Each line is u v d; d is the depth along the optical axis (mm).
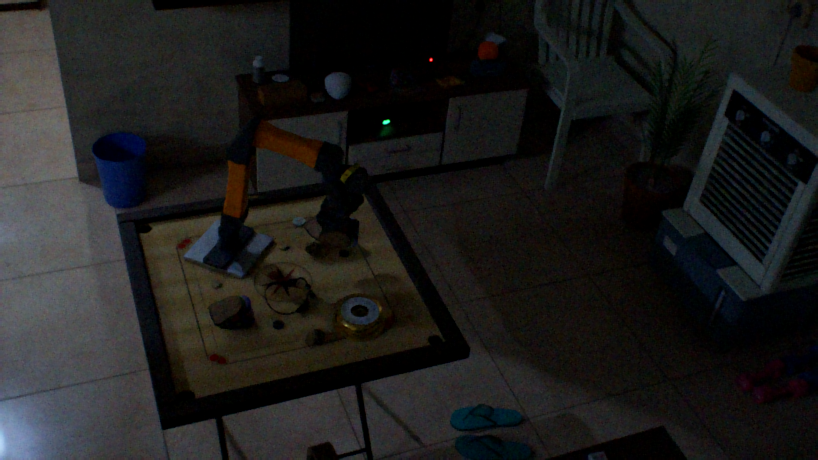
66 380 3077
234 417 3024
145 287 2501
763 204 3241
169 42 3707
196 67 3824
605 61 4400
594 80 4237
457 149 4139
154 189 3949
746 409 3277
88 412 2981
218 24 3739
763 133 3112
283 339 2424
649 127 4250
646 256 3919
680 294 3579
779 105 3072
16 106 4351
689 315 3647
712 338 3436
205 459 2882
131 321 3320
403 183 4167
